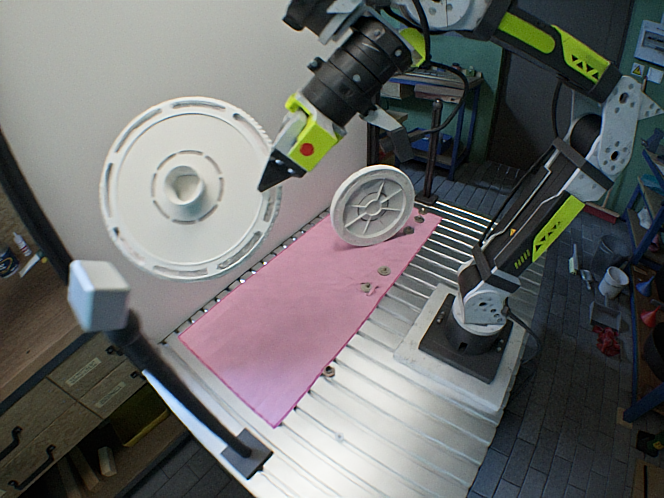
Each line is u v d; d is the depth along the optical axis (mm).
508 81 2396
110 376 705
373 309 607
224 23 415
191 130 296
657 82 1415
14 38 202
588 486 818
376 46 228
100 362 667
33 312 599
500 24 190
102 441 967
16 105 239
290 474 385
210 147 302
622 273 1488
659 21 1167
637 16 1259
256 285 675
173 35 362
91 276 150
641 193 1777
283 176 291
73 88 288
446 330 509
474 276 420
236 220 316
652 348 1000
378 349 539
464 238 756
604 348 1247
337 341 557
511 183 2625
